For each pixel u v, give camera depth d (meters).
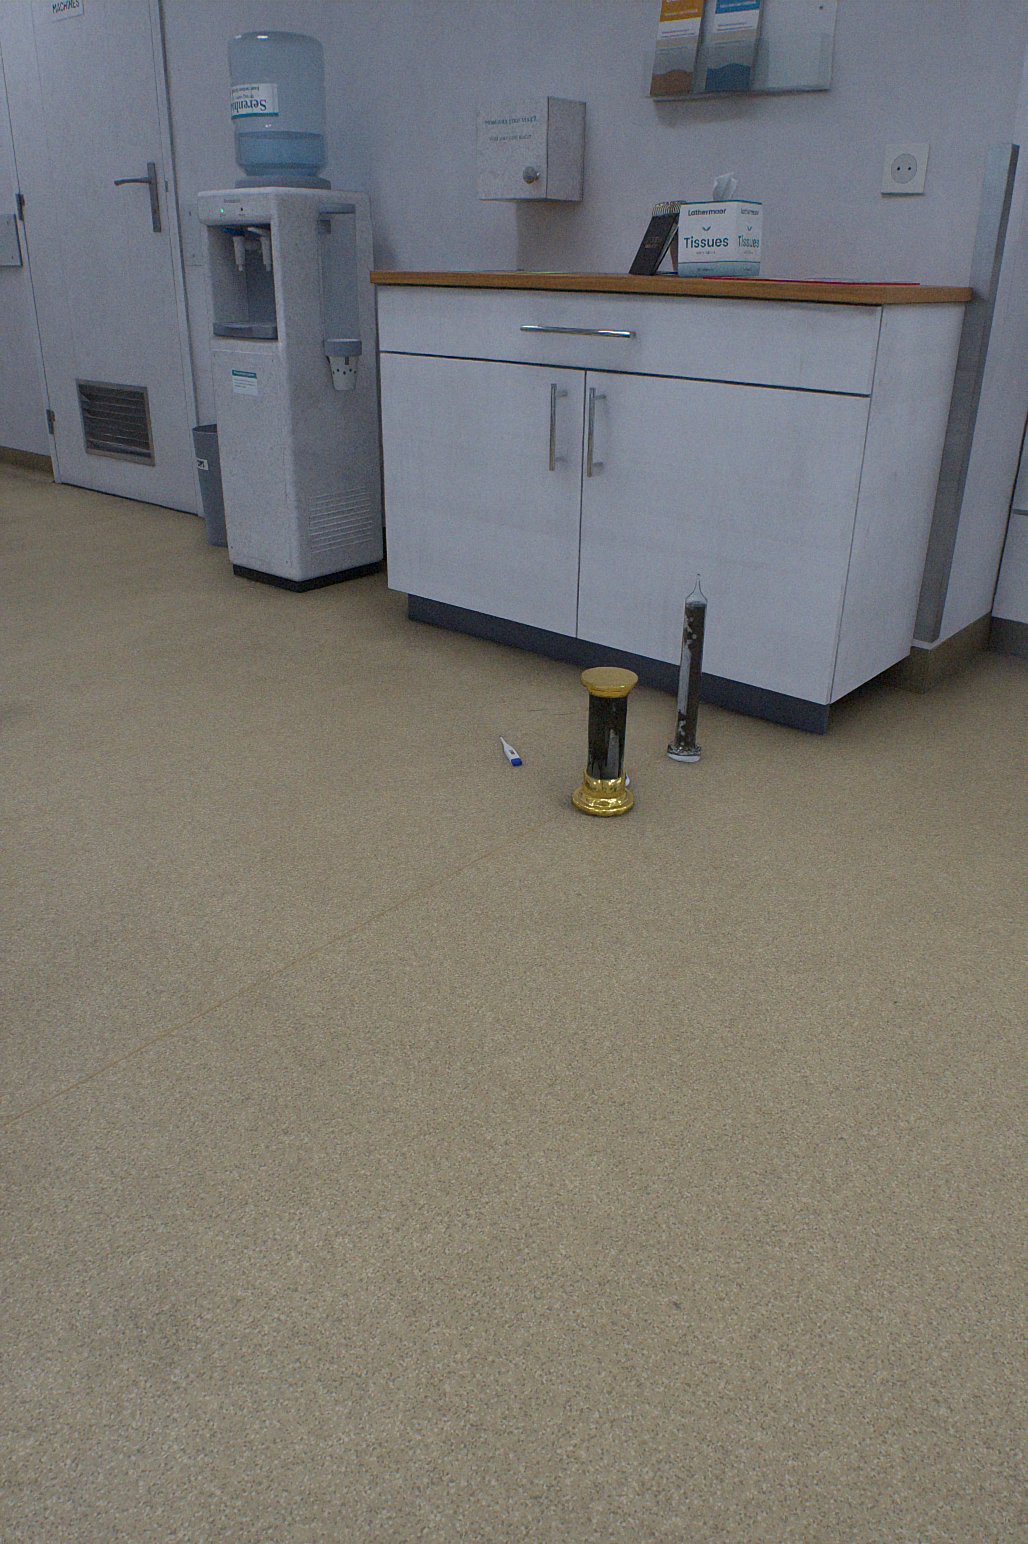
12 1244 1.003
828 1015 1.333
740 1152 1.126
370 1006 1.339
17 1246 1.001
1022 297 2.125
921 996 1.369
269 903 1.546
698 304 1.930
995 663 2.508
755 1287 0.976
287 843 1.703
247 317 2.869
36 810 1.790
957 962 1.436
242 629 2.654
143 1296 0.956
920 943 1.475
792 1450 0.836
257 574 3.024
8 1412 0.851
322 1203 1.058
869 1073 1.238
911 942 1.477
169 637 2.595
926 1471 0.820
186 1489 0.801
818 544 1.935
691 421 2.016
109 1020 1.305
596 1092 1.207
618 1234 1.029
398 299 2.371
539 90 2.425
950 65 1.890
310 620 2.723
